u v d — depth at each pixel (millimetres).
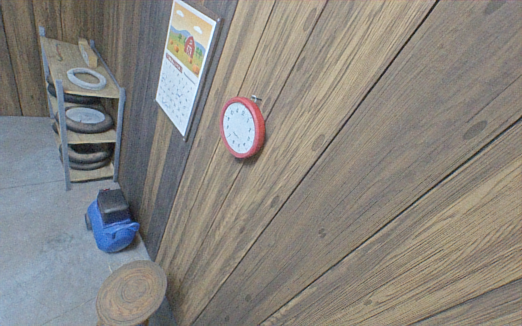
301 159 588
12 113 2142
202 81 844
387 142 436
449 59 358
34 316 1166
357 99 469
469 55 341
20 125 2109
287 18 568
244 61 699
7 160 1776
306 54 540
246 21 672
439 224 395
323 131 533
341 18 471
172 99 1041
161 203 1357
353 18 455
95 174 1946
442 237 394
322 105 527
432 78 376
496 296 356
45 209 1612
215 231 947
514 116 317
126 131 1709
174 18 935
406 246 436
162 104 1128
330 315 583
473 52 338
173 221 1268
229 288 918
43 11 1832
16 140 1959
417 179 408
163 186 1300
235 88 745
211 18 758
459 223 375
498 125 329
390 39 414
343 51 477
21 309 1165
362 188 482
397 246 448
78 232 1590
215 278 997
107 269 1488
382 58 427
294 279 655
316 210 572
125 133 1735
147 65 1247
